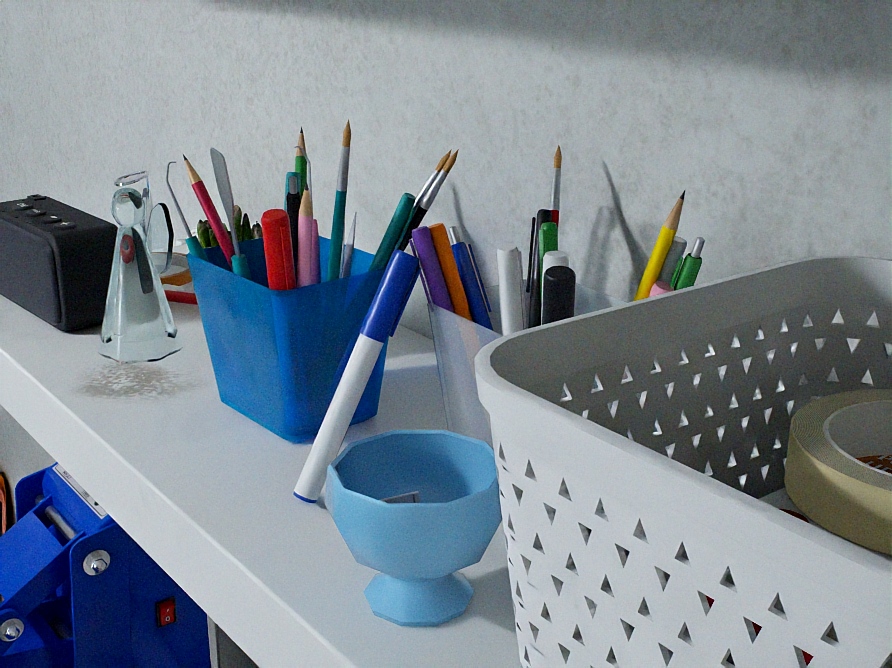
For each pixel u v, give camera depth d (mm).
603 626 368
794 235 568
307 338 663
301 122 931
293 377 660
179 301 908
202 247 770
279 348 652
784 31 549
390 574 480
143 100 1179
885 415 470
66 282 828
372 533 469
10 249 874
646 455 324
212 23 1021
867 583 270
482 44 729
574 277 510
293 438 679
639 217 650
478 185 762
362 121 859
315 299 726
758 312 498
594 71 655
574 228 695
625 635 360
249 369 708
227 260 709
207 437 680
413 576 480
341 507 476
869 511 401
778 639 305
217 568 568
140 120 1195
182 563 606
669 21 604
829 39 530
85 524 1042
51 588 1037
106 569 1031
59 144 1413
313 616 504
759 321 500
